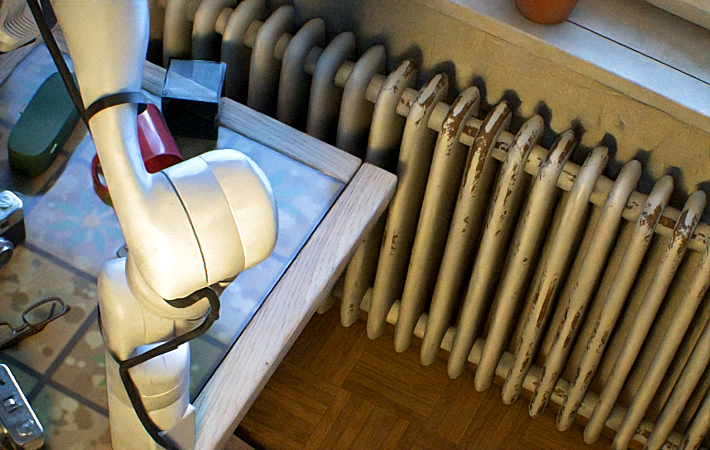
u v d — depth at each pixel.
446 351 2.605
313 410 2.521
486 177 2.085
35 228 1.849
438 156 2.039
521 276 2.155
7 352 1.731
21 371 1.718
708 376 2.357
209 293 1.170
